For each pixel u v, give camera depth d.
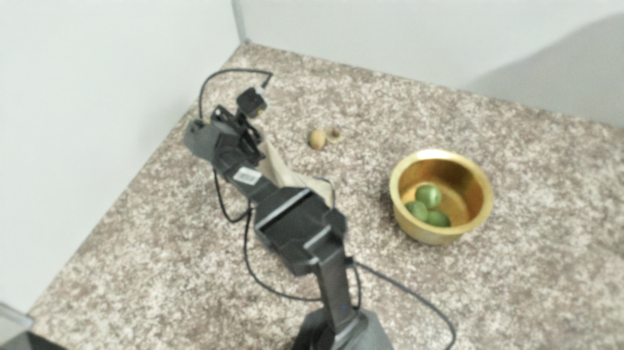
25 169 0.786
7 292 0.829
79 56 0.826
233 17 1.337
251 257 0.951
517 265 0.919
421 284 0.900
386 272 0.919
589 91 1.099
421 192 0.975
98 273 0.940
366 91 1.266
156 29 1.013
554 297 0.874
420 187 0.985
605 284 0.887
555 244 0.946
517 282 0.896
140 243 0.982
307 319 0.854
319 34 1.289
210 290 0.908
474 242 0.955
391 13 1.137
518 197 1.024
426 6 1.082
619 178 1.047
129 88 0.985
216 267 0.939
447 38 1.133
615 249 0.934
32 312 0.891
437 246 0.952
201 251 0.964
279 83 1.301
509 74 1.149
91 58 0.855
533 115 1.185
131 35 0.941
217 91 1.288
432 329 0.843
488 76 1.180
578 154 1.097
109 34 0.881
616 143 1.115
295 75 1.321
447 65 1.202
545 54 1.064
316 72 1.326
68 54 0.801
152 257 0.959
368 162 1.104
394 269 0.923
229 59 1.379
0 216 0.766
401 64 1.262
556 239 0.953
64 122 0.838
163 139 1.174
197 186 1.075
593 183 1.041
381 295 0.889
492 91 1.215
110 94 0.934
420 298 0.531
